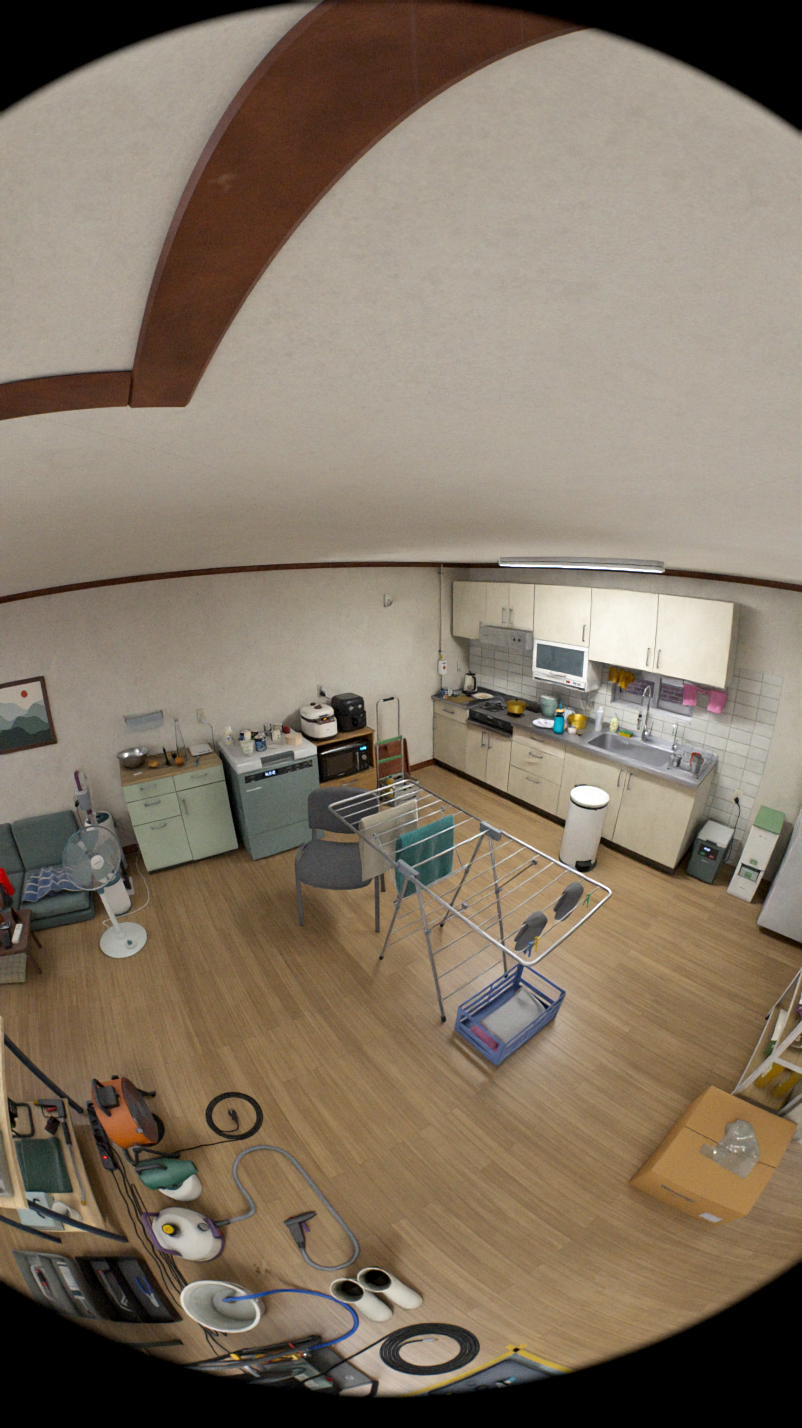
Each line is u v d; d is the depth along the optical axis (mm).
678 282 95
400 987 2106
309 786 3407
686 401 213
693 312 112
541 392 253
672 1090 1149
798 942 1705
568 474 492
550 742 3602
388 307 157
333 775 3794
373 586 4107
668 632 2753
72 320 111
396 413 315
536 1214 726
